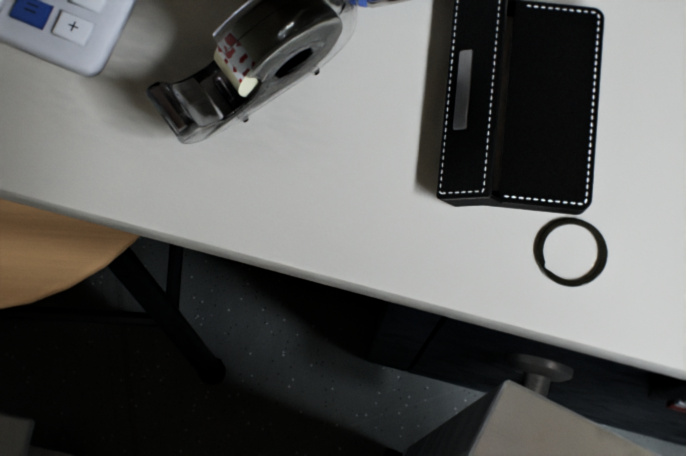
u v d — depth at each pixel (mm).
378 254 631
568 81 636
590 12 643
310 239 632
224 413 1350
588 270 631
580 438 621
